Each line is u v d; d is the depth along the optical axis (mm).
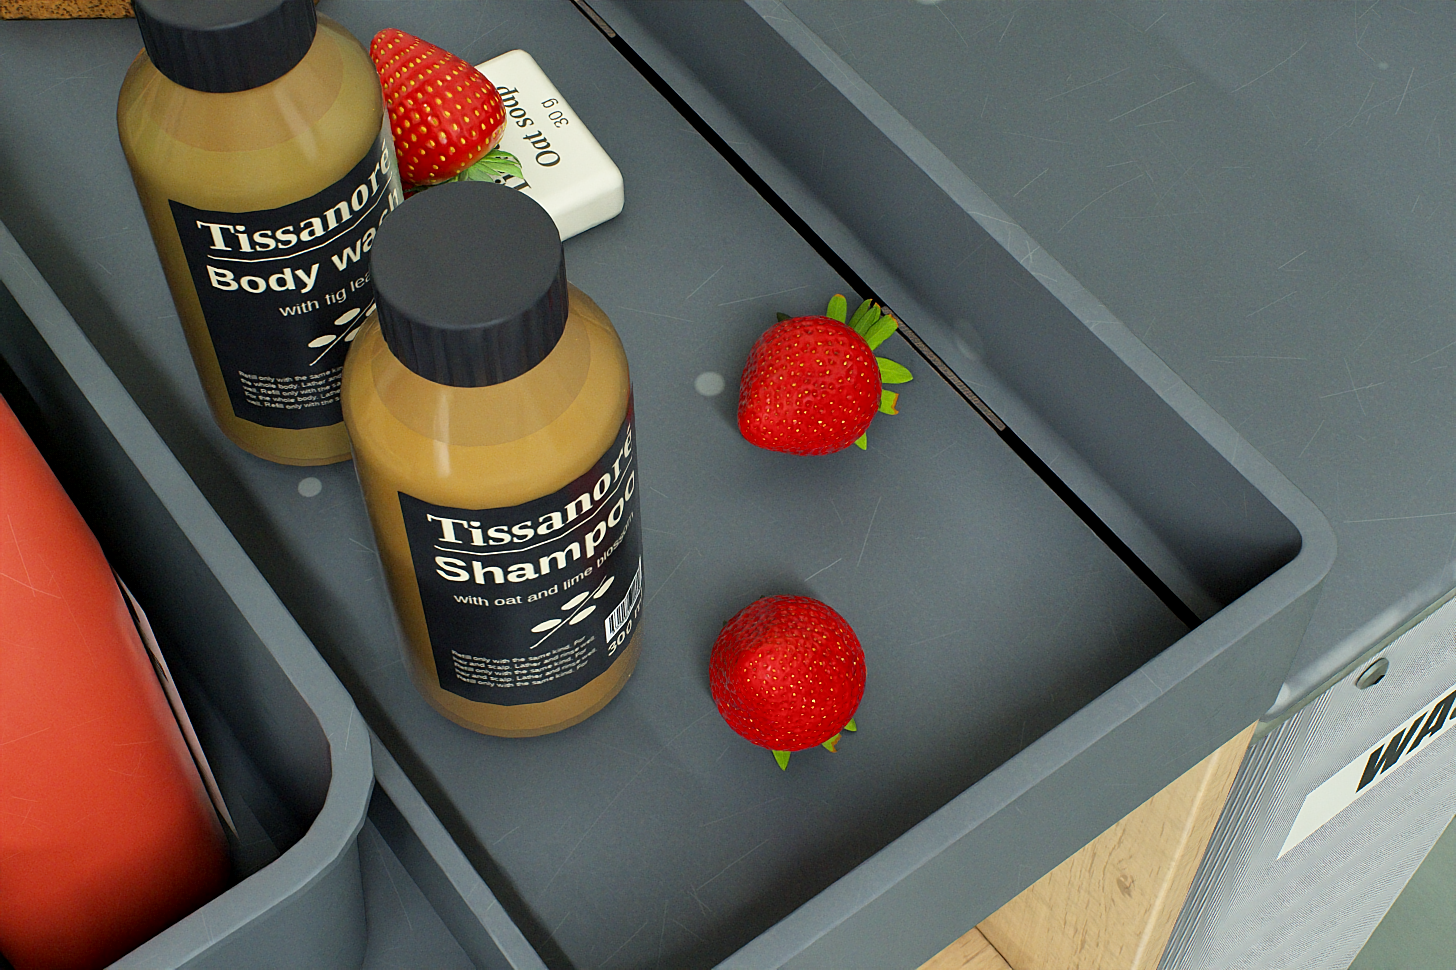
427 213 452
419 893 535
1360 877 945
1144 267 696
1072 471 600
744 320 630
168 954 426
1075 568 585
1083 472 598
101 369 503
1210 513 557
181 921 430
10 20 696
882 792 549
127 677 438
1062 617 577
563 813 546
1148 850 660
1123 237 702
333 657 570
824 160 633
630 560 523
